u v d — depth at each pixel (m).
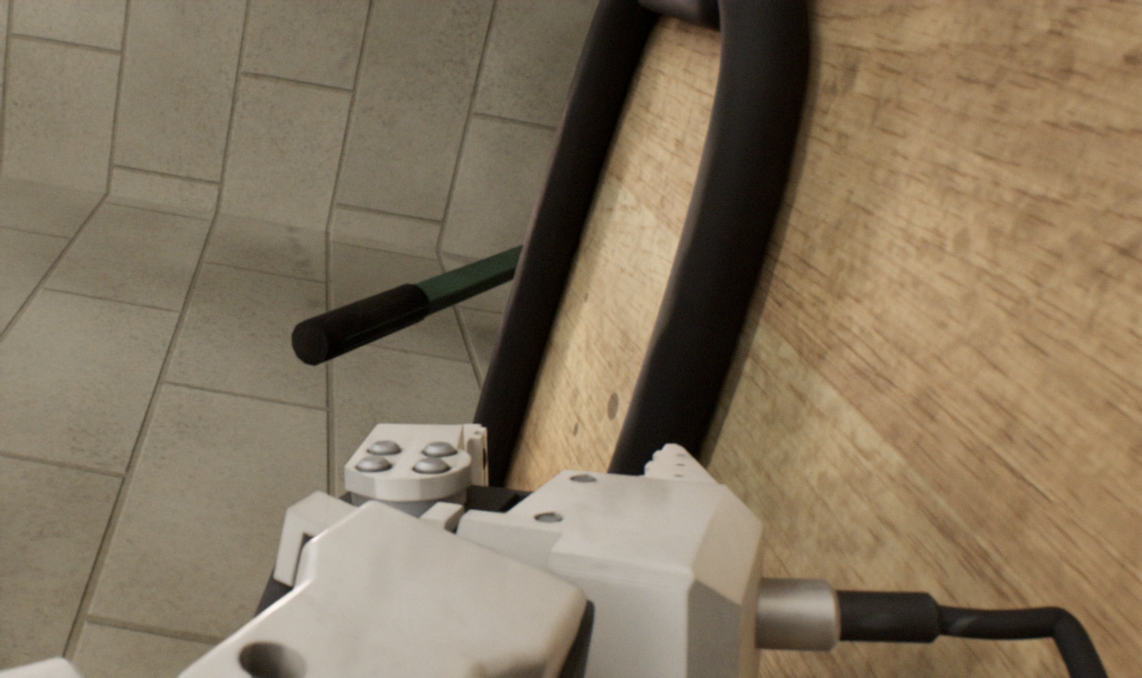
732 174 0.287
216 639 0.737
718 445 0.307
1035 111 0.191
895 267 0.231
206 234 1.592
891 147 0.240
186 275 1.413
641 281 0.395
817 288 0.265
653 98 0.414
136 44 1.607
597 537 0.134
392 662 0.090
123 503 0.880
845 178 0.260
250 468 0.968
